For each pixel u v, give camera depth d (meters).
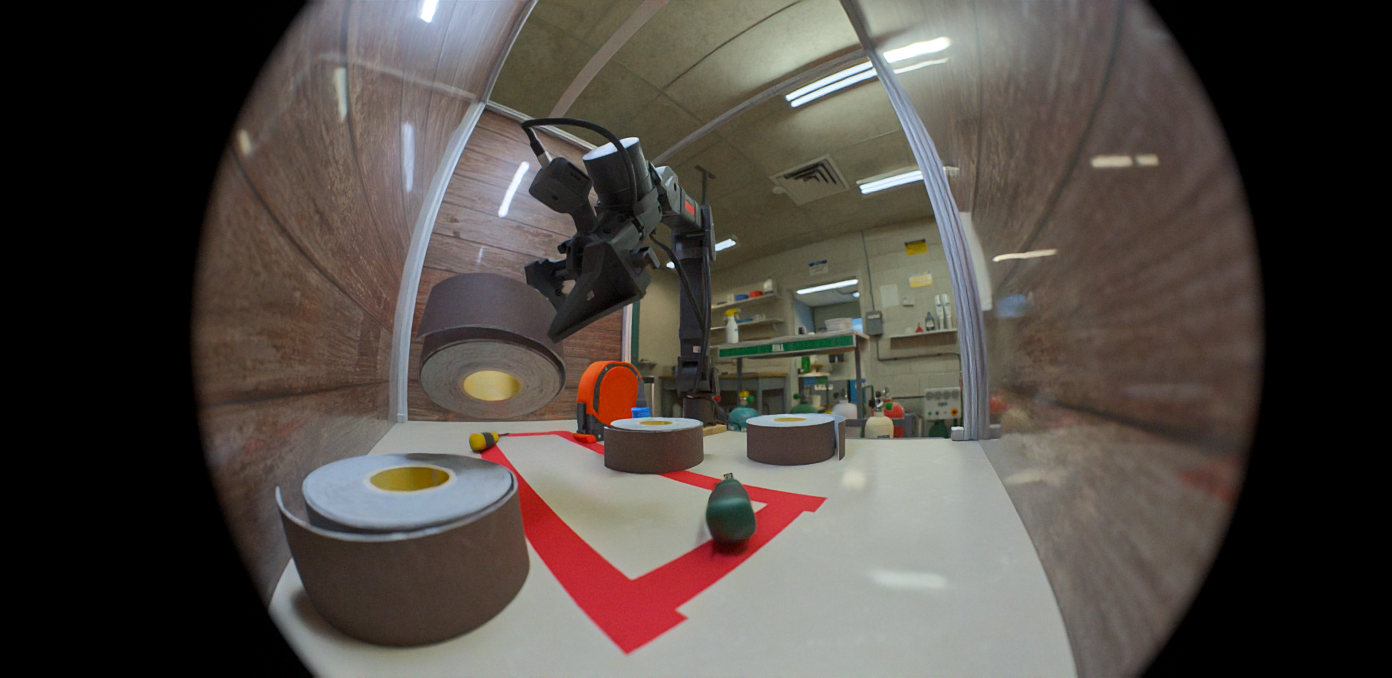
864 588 0.102
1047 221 0.079
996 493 0.158
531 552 0.124
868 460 0.323
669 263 4.280
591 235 0.238
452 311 0.139
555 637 0.066
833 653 0.065
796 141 1.949
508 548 0.091
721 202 2.832
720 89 1.475
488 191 0.554
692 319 0.577
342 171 0.071
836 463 0.329
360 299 0.159
